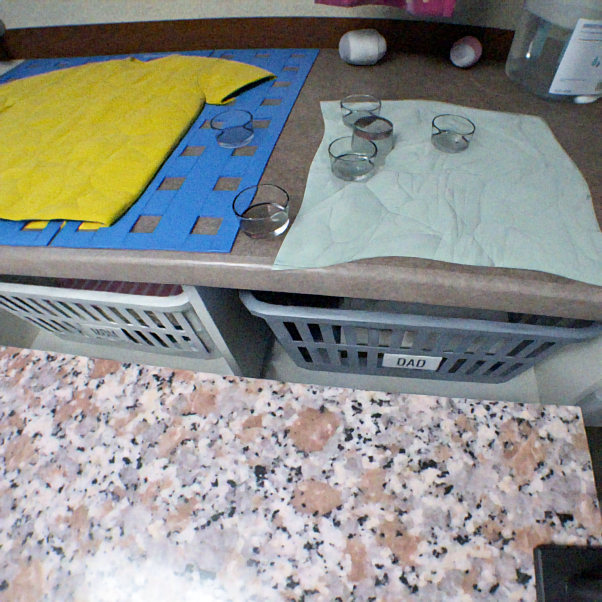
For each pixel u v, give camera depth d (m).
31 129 0.457
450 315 0.690
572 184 0.397
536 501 0.290
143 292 0.663
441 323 0.474
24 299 0.560
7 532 0.266
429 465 0.308
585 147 0.450
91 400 0.334
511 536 0.275
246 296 0.494
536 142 0.447
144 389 0.343
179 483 0.296
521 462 0.308
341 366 0.679
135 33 0.628
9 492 0.283
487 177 0.397
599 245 0.341
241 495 0.293
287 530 0.279
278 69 0.565
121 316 0.677
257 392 0.344
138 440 0.315
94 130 0.446
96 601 0.243
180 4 0.586
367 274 0.317
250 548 0.270
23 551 0.259
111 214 0.348
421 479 0.302
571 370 0.584
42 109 0.490
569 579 0.245
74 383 0.344
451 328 0.475
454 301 0.333
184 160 0.410
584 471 0.302
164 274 0.340
